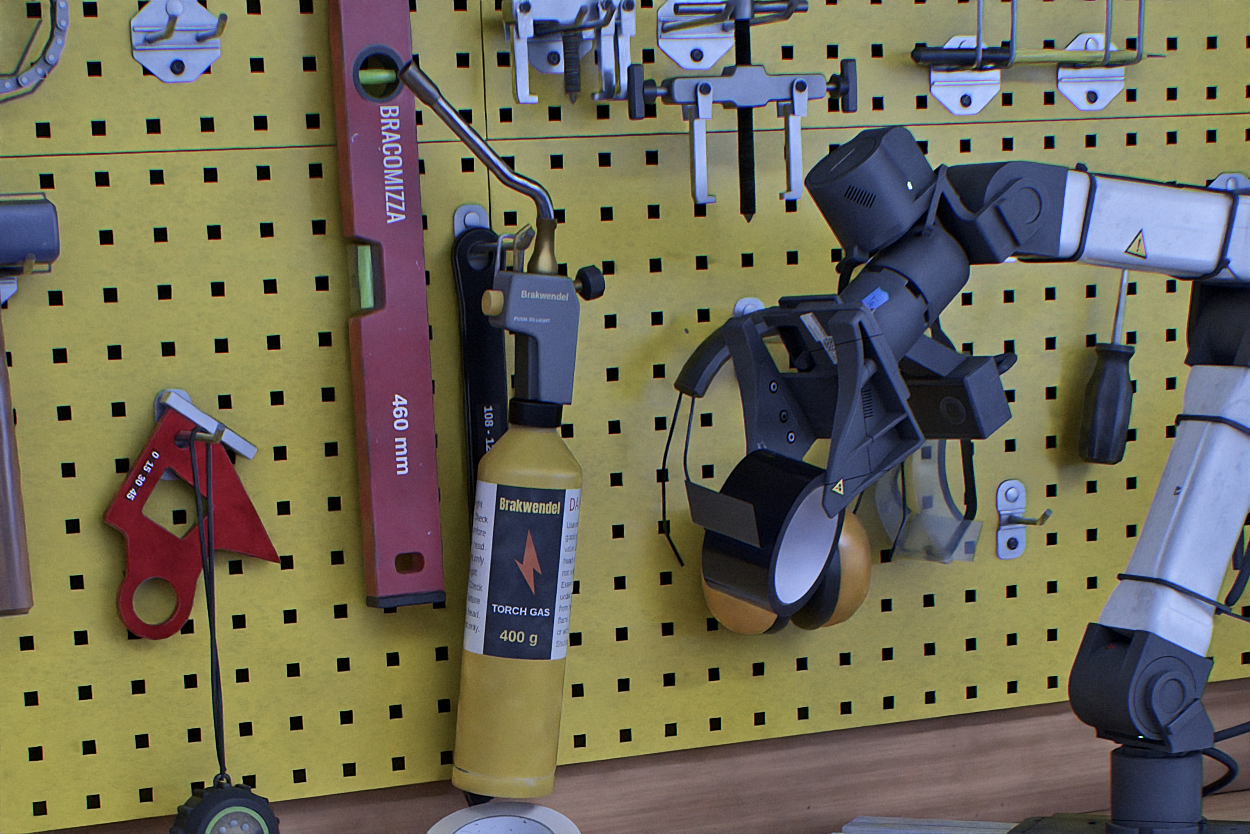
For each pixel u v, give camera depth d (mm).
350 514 2048
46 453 1953
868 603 2232
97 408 1962
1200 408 1986
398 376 2006
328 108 1991
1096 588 2316
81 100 1922
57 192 1926
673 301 2122
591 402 2109
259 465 2015
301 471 2028
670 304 2121
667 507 2148
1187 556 1969
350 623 2062
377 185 1980
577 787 2179
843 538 2120
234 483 1990
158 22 1932
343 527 2048
